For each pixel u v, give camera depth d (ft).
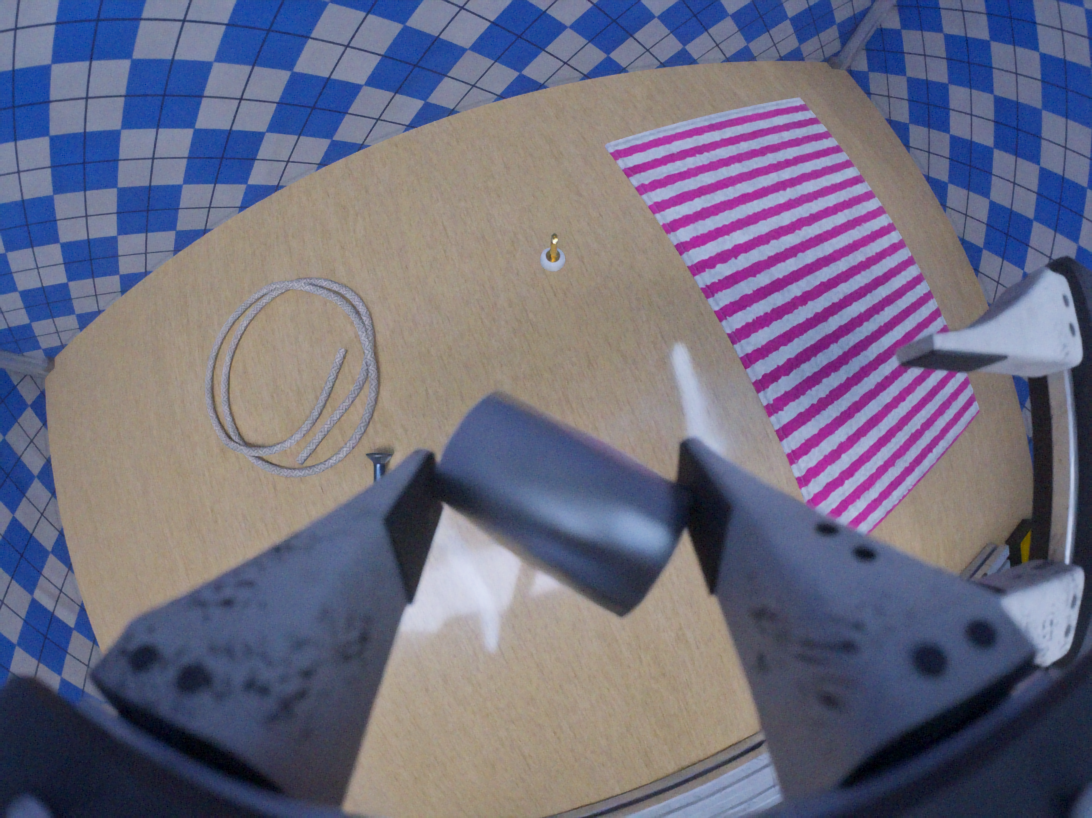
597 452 0.276
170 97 0.755
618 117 1.437
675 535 0.245
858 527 1.237
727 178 1.397
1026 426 1.281
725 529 0.225
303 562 0.181
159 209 1.108
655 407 1.295
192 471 1.257
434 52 1.105
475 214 1.374
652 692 1.179
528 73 1.345
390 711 1.164
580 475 0.261
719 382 1.306
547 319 1.327
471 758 1.143
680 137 1.419
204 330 1.323
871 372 1.308
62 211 0.785
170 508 1.238
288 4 0.705
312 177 1.401
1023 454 1.276
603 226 1.370
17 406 1.076
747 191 1.392
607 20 1.163
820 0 1.087
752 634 0.180
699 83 1.475
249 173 1.231
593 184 1.392
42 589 0.947
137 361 1.308
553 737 1.158
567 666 1.193
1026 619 0.187
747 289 1.339
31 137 0.482
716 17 1.208
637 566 0.242
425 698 1.173
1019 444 1.282
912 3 0.885
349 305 1.307
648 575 0.240
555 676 1.188
